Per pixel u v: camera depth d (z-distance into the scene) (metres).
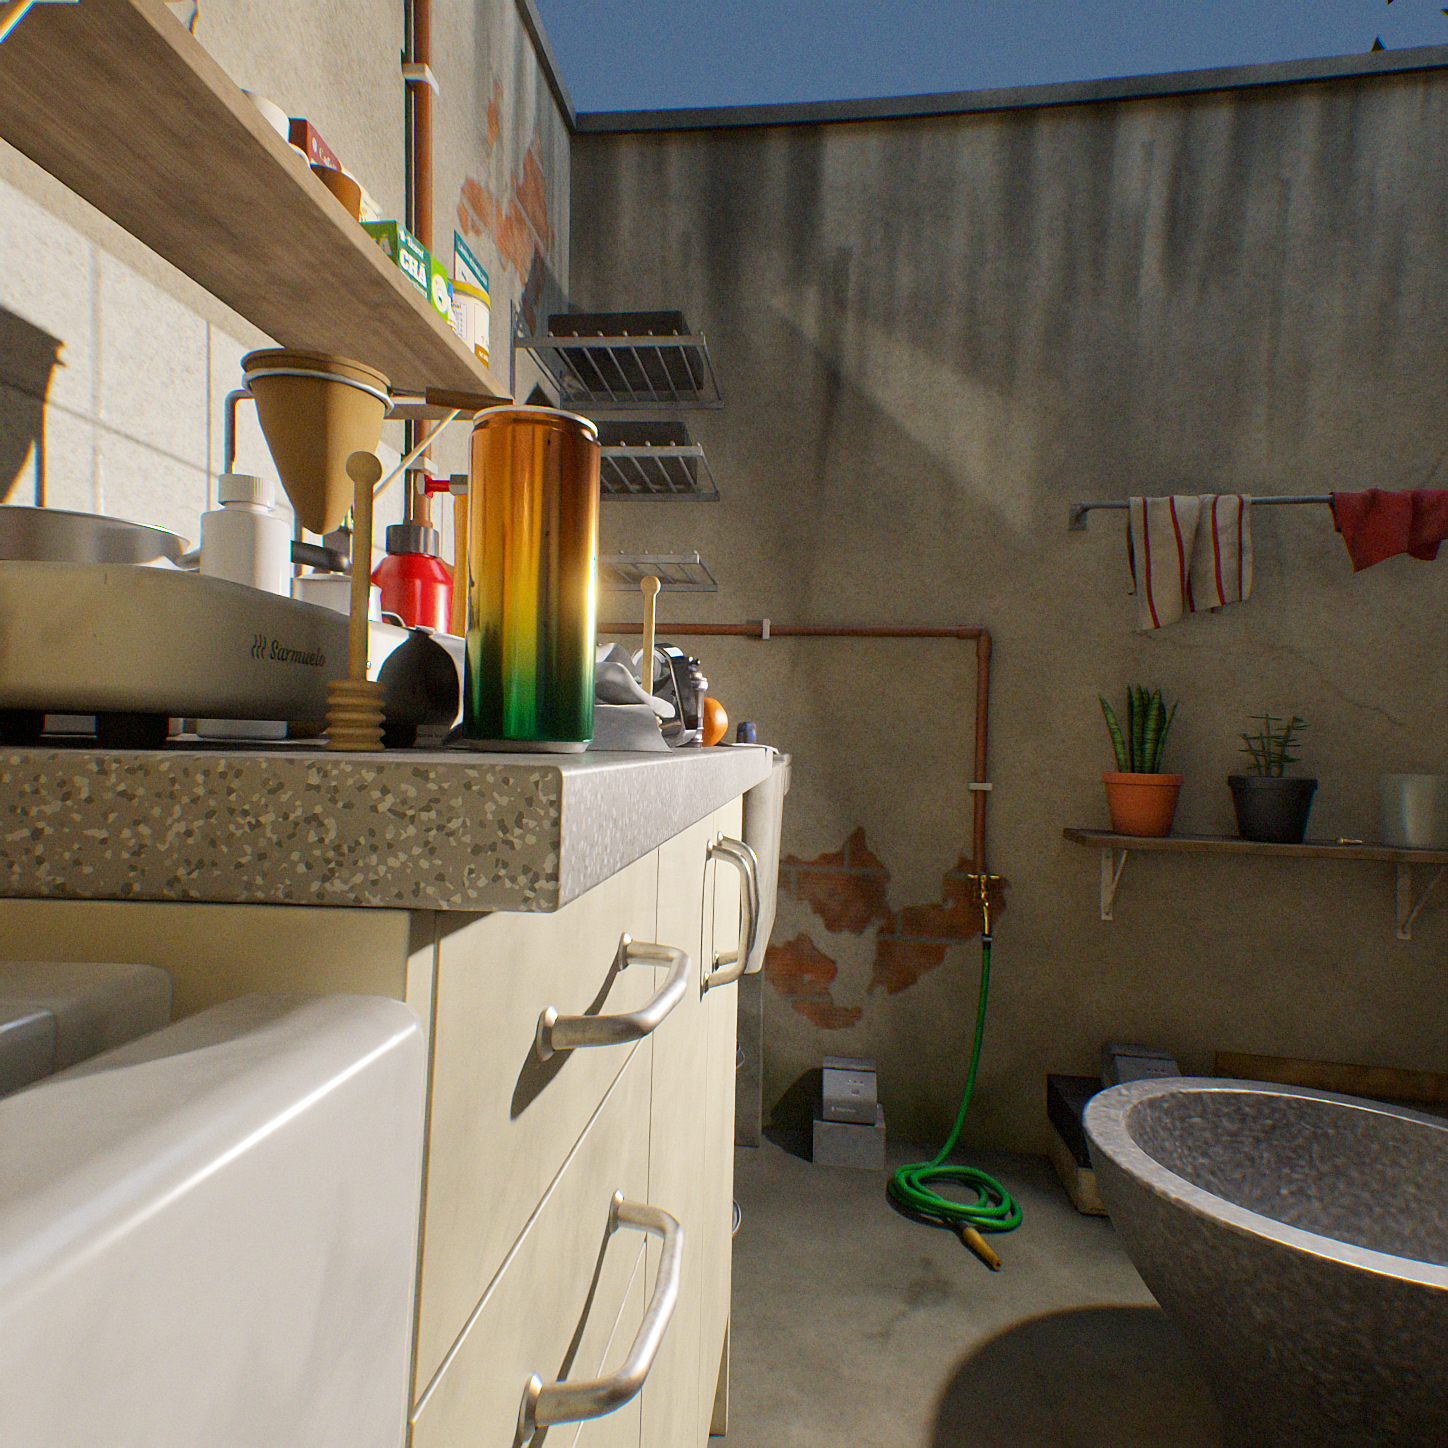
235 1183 0.163
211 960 0.272
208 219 0.899
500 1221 0.355
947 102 2.277
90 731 0.650
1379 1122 1.489
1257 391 2.212
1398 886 2.162
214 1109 0.169
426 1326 0.292
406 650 0.464
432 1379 0.305
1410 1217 1.437
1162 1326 1.620
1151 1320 1.634
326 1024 0.212
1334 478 2.192
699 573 2.343
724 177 2.350
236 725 0.625
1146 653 2.227
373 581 1.263
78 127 0.780
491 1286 0.352
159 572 0.317
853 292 2.312
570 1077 0.446
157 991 0.242
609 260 2.378
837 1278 1.699
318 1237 0.189
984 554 2.269
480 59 1.806
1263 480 2.207
